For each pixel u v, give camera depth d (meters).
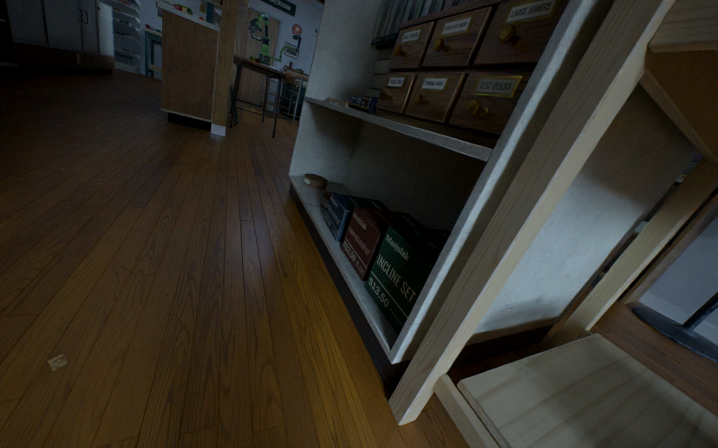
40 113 1.533
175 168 1.397
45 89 2.048
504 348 0.810
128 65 4.994
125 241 0.776
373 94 1.425
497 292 0.415
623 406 0.533
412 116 0.653
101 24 3.437
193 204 1.102
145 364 0.492
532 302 0.717
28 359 0.445
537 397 0.486
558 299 0.798
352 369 0.617
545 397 0.492
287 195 1.539
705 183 0.640
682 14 0.253
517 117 0.358
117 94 2.725
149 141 1.670
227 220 1.067
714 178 0.629
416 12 1.038
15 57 2.052
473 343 0.681
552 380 0.540
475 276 0.408
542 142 0.340
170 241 0.839
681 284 1.589
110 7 3.630
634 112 0.466
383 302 0.654
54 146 1.200
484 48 0.451
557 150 0.324
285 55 6.291
